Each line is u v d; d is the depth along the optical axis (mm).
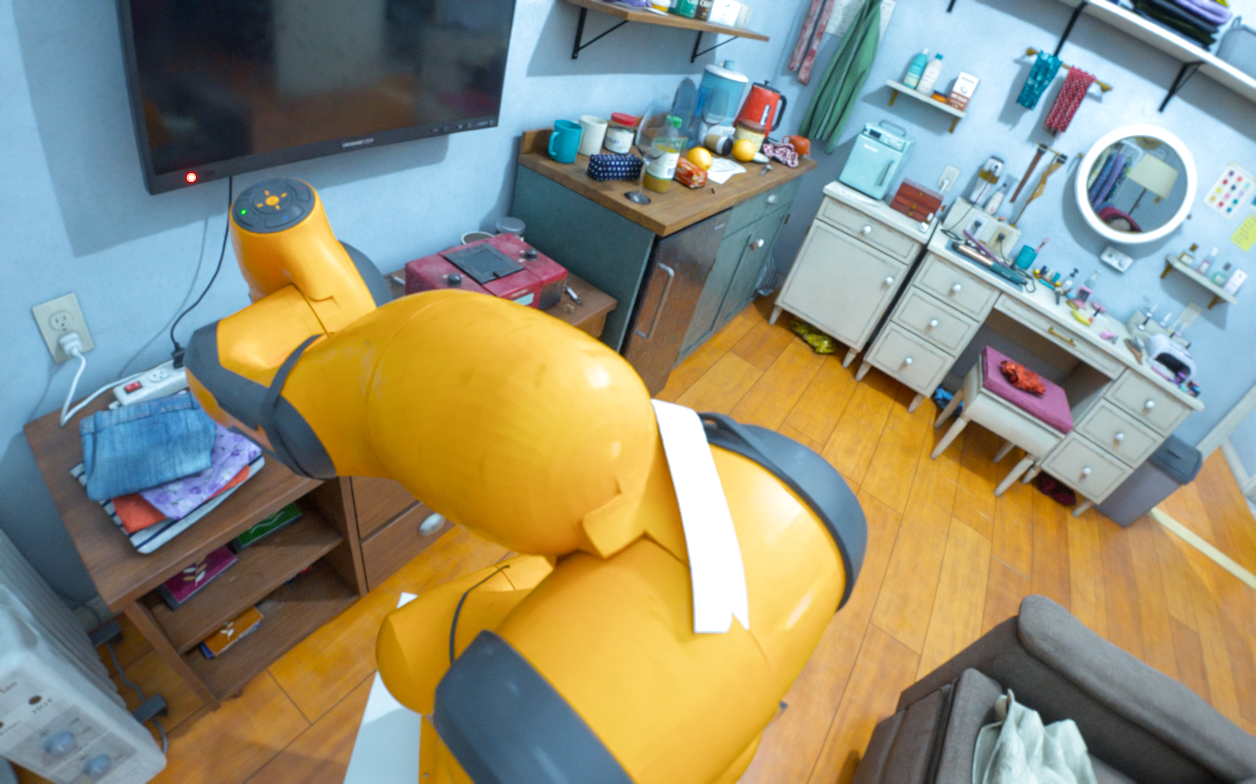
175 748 915
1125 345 1915
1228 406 1967
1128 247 2033
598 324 1455
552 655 179
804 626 206
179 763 897
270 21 688
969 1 2019
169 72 614
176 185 706
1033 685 950
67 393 793
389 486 1040
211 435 750
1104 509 2263
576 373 203
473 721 165
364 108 902
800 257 2537
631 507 213
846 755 1245
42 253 664
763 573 203
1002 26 1988
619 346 1540
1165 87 1708
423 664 415
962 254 2118
